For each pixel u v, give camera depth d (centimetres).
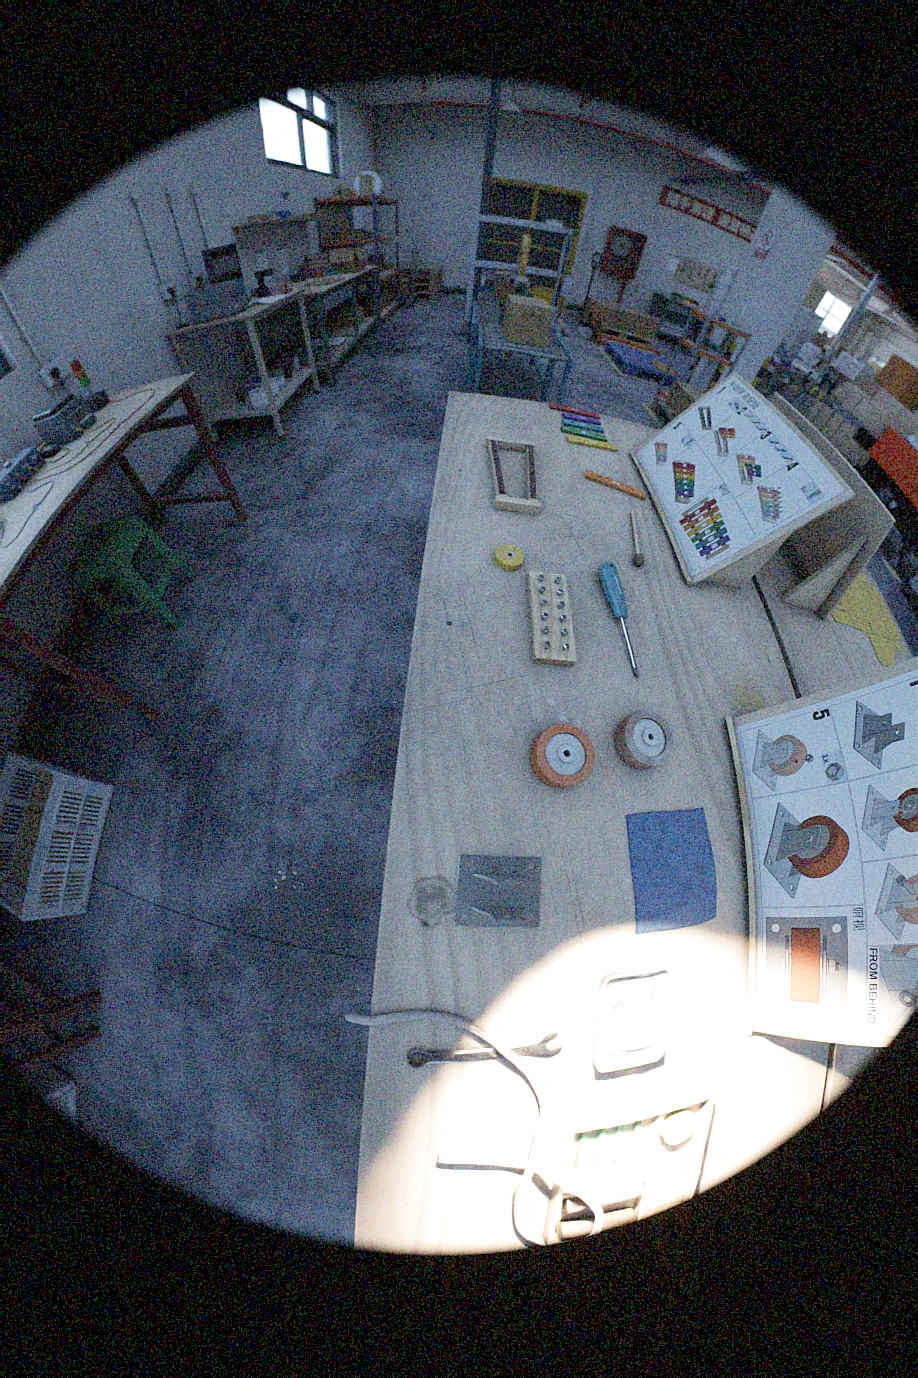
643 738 39.9
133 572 110.6
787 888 29.0
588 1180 16.6
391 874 35.0
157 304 116.5
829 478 34.0
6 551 56.6
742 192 212.5
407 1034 26.9
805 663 50.0
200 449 195.5
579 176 276.0
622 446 77.3
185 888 93.1
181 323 139.0
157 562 156.1
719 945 30.4
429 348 305.6
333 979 85.1
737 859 35.3
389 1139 20.5
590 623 50.8
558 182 291.9
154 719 117.8
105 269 78.0
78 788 87.8
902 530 187.2
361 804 111.3
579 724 43.6
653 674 47.4
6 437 71.7
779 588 58.4
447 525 58.8
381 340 318.9
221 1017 74.7
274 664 132.7
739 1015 25.6
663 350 419.6
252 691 127.1
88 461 73.1
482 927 32.7
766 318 179.6
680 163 210.7
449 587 52.6
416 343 314.0
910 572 213.0
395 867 35.4
